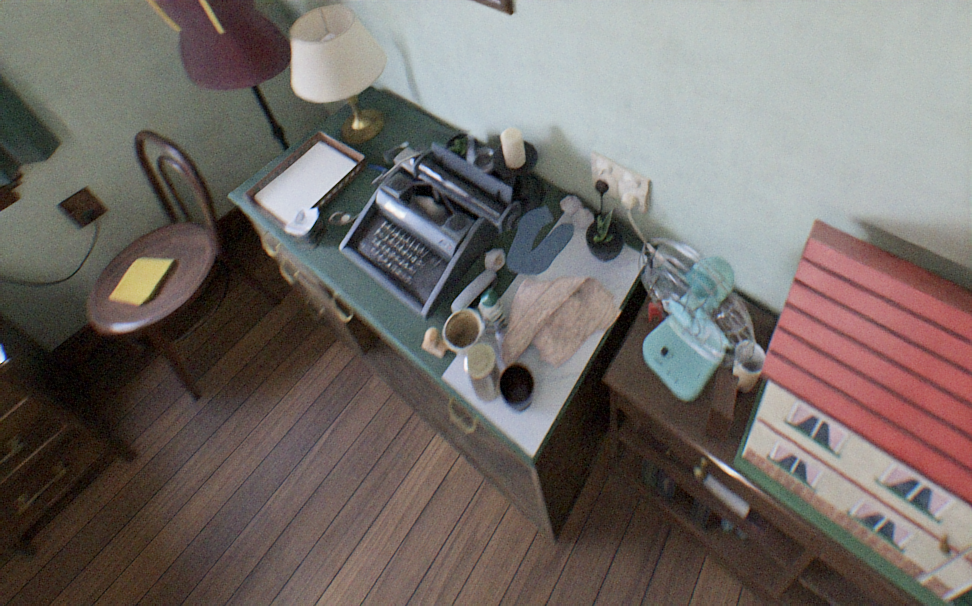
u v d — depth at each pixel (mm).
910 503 895
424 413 1882
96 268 2085
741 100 1150
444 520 1702
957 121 903
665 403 1286
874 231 1123
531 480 1712
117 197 2072
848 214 1140
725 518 1391
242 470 1836
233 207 2495
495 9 1458
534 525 1680
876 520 996
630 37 1245
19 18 1685
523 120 1708
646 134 1391
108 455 1893
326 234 1675
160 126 2125
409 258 1514
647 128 1376
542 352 1355
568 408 1349
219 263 2148
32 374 1618
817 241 947
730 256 1450
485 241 1569
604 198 1667
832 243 972
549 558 1620
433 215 1606
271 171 1821
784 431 1023
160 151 2153
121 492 1809
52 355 1926
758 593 1513
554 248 1585
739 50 1086
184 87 2157
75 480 1725
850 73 971
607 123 1463
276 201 1755
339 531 1697
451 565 1621
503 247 1604
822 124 1062
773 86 1083
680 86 1233
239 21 1821
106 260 2106
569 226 1639
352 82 1738
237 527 1720
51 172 1873
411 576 1608
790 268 1335
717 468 1237
